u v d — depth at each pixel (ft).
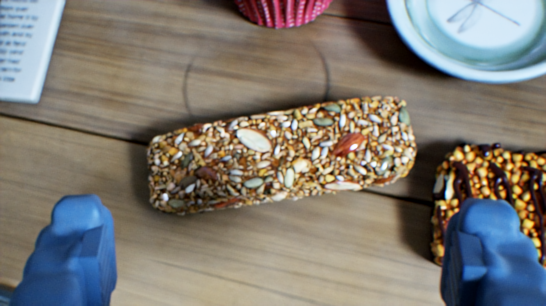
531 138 1.003
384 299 0.978
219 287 1.029
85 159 1.132
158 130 1.123
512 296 0.503
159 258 1.059
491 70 0.995
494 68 1.001
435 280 0.972
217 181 0.997
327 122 0.987
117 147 1.127
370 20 1.109
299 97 1.092
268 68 1.117
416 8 1.060
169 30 1.173
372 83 1.075
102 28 1.201
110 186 1.110
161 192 1.032
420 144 1.033
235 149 1.006
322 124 0.985
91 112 1.157
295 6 1.052
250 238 1.041
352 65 1.091
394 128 0.974
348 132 0.978
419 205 1.009
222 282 1.030
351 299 0.987
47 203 1.123
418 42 0.999
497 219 0.599
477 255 0.565
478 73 0.967
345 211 1.025
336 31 1.113
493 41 1.028
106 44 1.189
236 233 1.047
